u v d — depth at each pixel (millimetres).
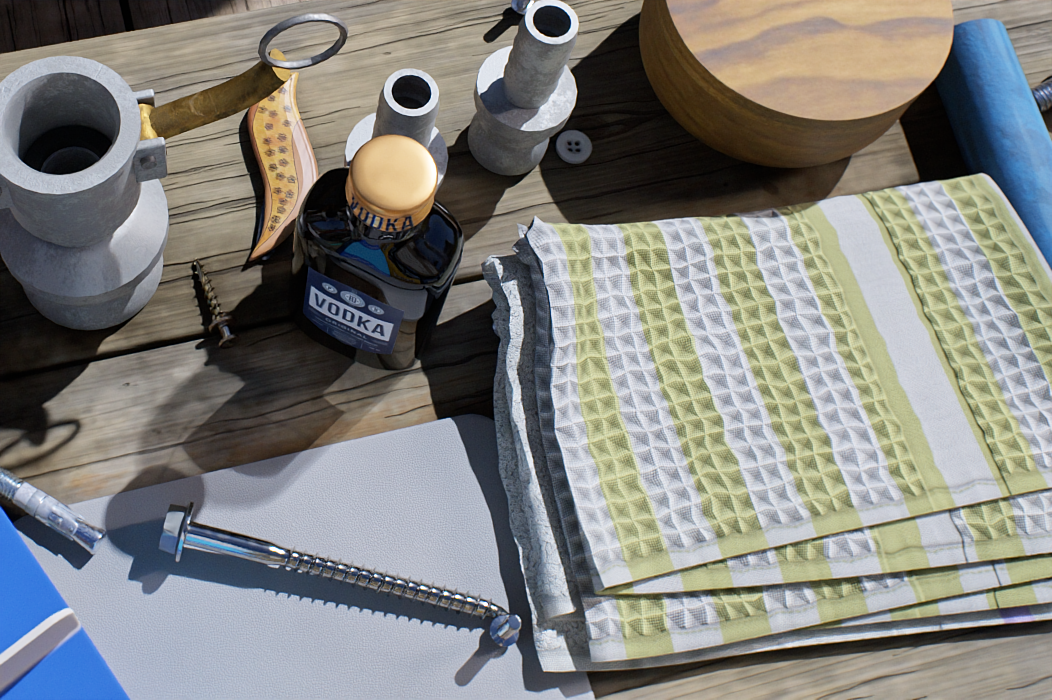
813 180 640
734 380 563
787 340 573
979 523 543
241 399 577
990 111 626
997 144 619
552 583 525
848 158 646
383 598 537
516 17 676
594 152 642
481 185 631
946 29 600
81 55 655
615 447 547
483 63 663
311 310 560
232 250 610
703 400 559
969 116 632
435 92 534
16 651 273
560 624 527
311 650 527
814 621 530
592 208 628
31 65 501
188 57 657
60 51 655
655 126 650
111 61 654
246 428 571
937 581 537
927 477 548
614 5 682
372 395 581
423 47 665
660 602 526
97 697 292
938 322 580
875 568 534
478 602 529
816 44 594
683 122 625
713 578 528
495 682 524
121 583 535
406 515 553
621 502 535
